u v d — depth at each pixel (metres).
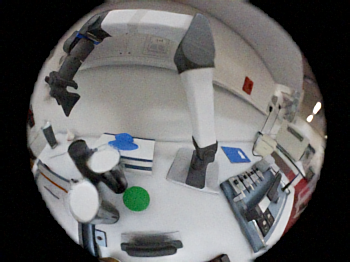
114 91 0.274
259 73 0.351
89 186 0.084
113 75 0.238
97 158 0.140
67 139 0.214
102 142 0.243
